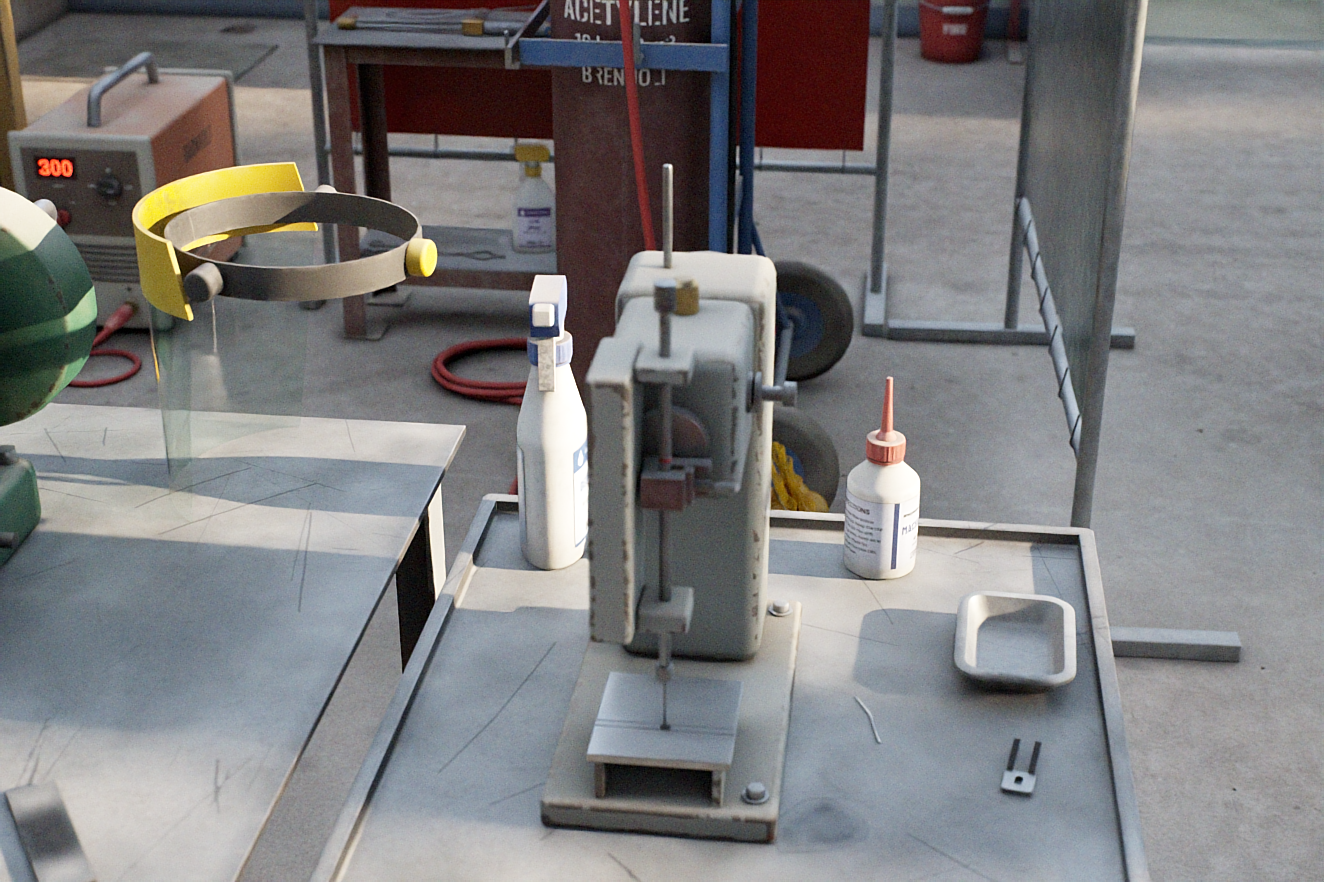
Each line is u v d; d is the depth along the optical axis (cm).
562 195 307.4
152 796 118.2
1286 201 476.1
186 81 418.7
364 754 263.8
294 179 156.5
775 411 306.2
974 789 125.5
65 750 122.6
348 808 121.7
